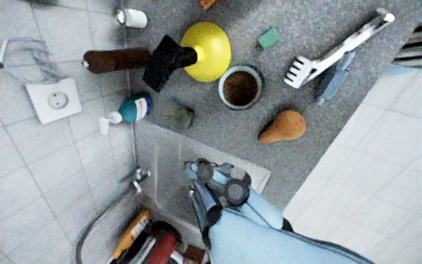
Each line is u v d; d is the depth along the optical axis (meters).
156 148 0.629
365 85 0.321
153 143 0.619
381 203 1.314
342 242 1.620
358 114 1.107
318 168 1.376
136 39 0.457
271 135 0.390
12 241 0.375
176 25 0.401
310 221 1.650
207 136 0.515
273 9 0.321
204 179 0.161
